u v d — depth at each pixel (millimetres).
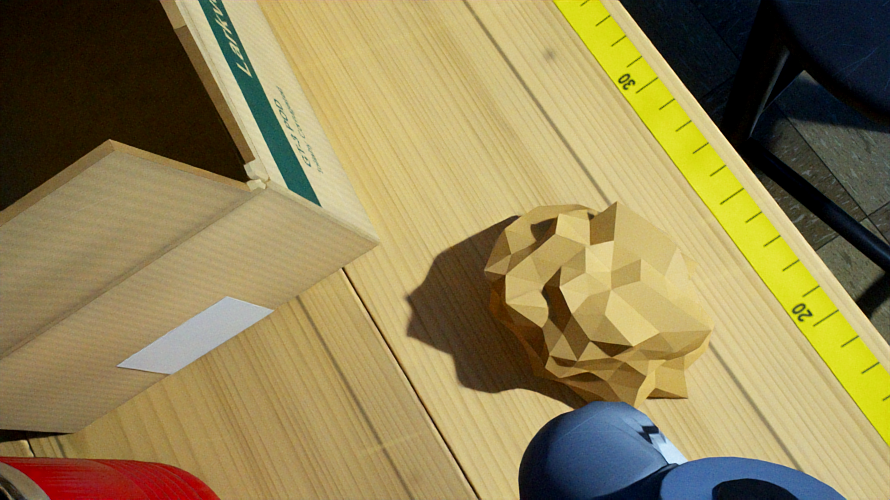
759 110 948
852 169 1221
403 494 373
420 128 398
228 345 406
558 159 378
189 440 404
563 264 332
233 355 405
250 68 364
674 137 366
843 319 338
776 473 106
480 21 398
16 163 450
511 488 362
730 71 1287
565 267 331
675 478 104
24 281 285
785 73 1004
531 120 384
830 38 617
